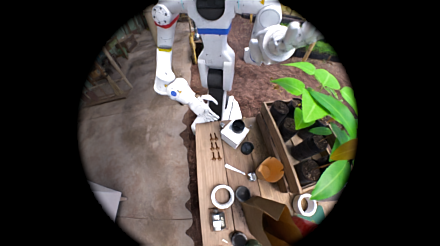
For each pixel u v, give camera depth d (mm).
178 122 1664
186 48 2958
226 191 509
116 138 1543
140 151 1437
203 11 359
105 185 1185
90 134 1589
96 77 2163
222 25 394
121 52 2813
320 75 295
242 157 591
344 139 258
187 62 2524
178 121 1673
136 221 1004
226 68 586
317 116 213
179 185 1227
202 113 585
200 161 585
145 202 1118
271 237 293
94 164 1323
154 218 1036
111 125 1672
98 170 1281
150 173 1291
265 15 324
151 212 1066
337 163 202
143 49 3208
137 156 1401
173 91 463
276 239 265
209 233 417
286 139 491
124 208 1065
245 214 435
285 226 278
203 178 542
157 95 1976
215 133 666
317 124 470
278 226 323
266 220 434
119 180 1231
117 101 1965
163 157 1396
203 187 520
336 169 198
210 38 459
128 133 1584
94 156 1386
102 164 1329
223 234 414
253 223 318
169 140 1517
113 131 1610
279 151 467
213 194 462
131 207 1078
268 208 307
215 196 499
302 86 330
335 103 217
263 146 618
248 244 364
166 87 477
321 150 390
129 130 1611
